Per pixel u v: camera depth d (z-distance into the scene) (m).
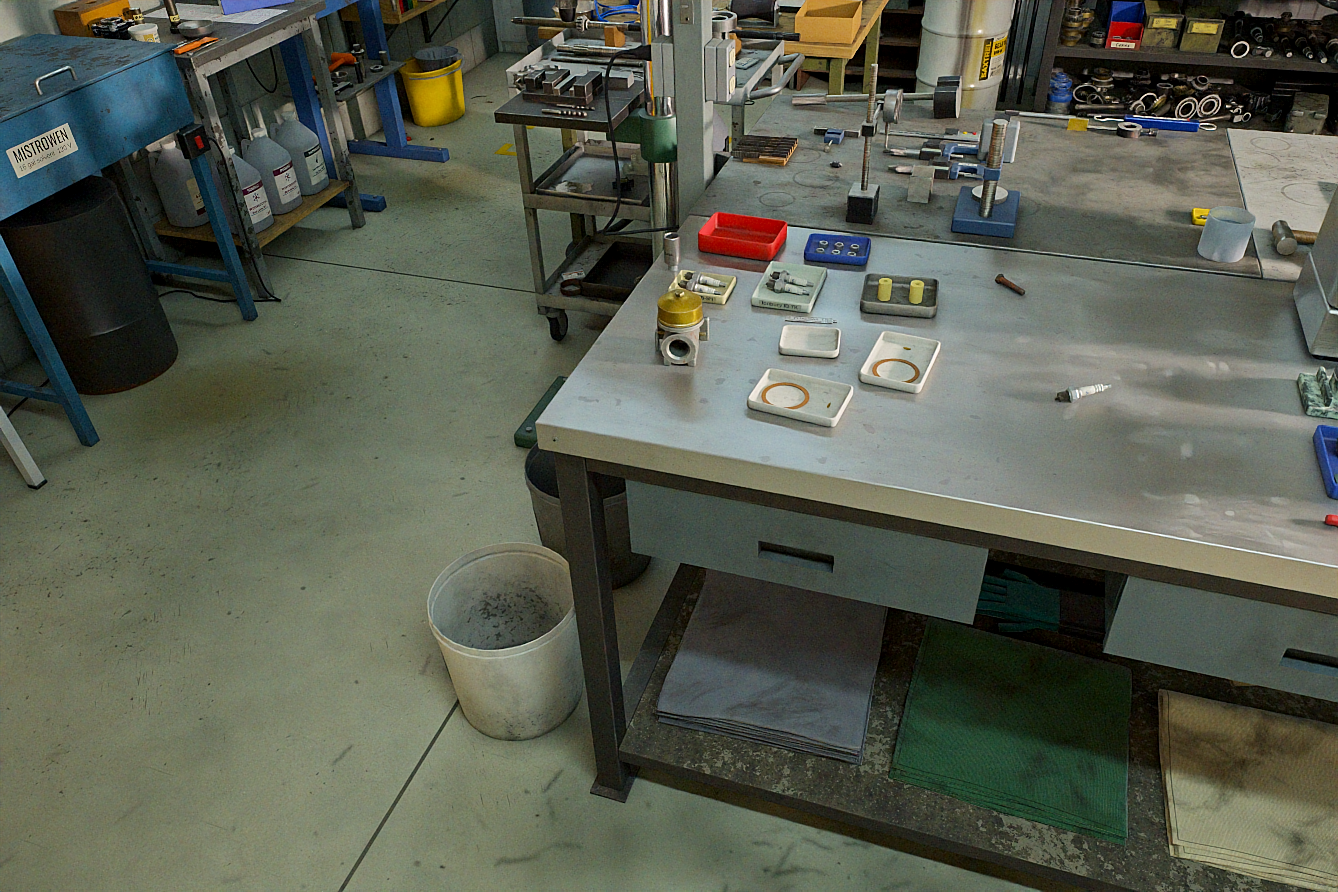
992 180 1.752
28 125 2.545
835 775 1.808
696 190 2.039
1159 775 1.785
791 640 1.995
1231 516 1.200
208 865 1.863
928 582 1.376
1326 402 1.339
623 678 2.177
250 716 2.130
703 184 2.026
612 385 1.467
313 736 2.084
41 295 2.911
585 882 1.812
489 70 5.598
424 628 2.312
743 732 1.860
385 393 3.083
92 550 2.562
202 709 2.149
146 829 1.927
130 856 1.883
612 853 1.854
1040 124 2.226
